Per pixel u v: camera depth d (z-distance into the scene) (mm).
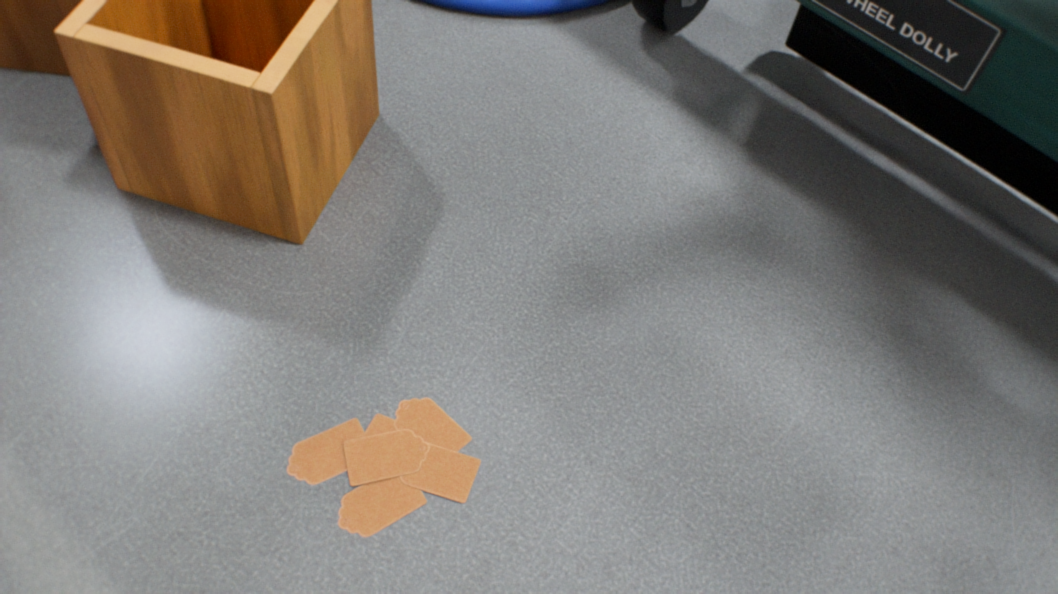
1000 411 626
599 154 716
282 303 606
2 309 578
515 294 632
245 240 630
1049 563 567
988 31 563
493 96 737
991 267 698
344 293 616
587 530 543
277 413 561
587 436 578
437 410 575
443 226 658
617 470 567
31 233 613
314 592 505
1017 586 556
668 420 591
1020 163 686
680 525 552
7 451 527
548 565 529
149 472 531
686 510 558
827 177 731
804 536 558
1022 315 675
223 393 565
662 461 574
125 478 528
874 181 734
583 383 599
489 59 761
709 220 691
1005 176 701
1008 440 614
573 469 564
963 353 649
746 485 572
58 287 592
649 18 778
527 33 784
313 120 587
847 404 614
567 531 541
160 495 525
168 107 553
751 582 538
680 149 729
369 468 546
